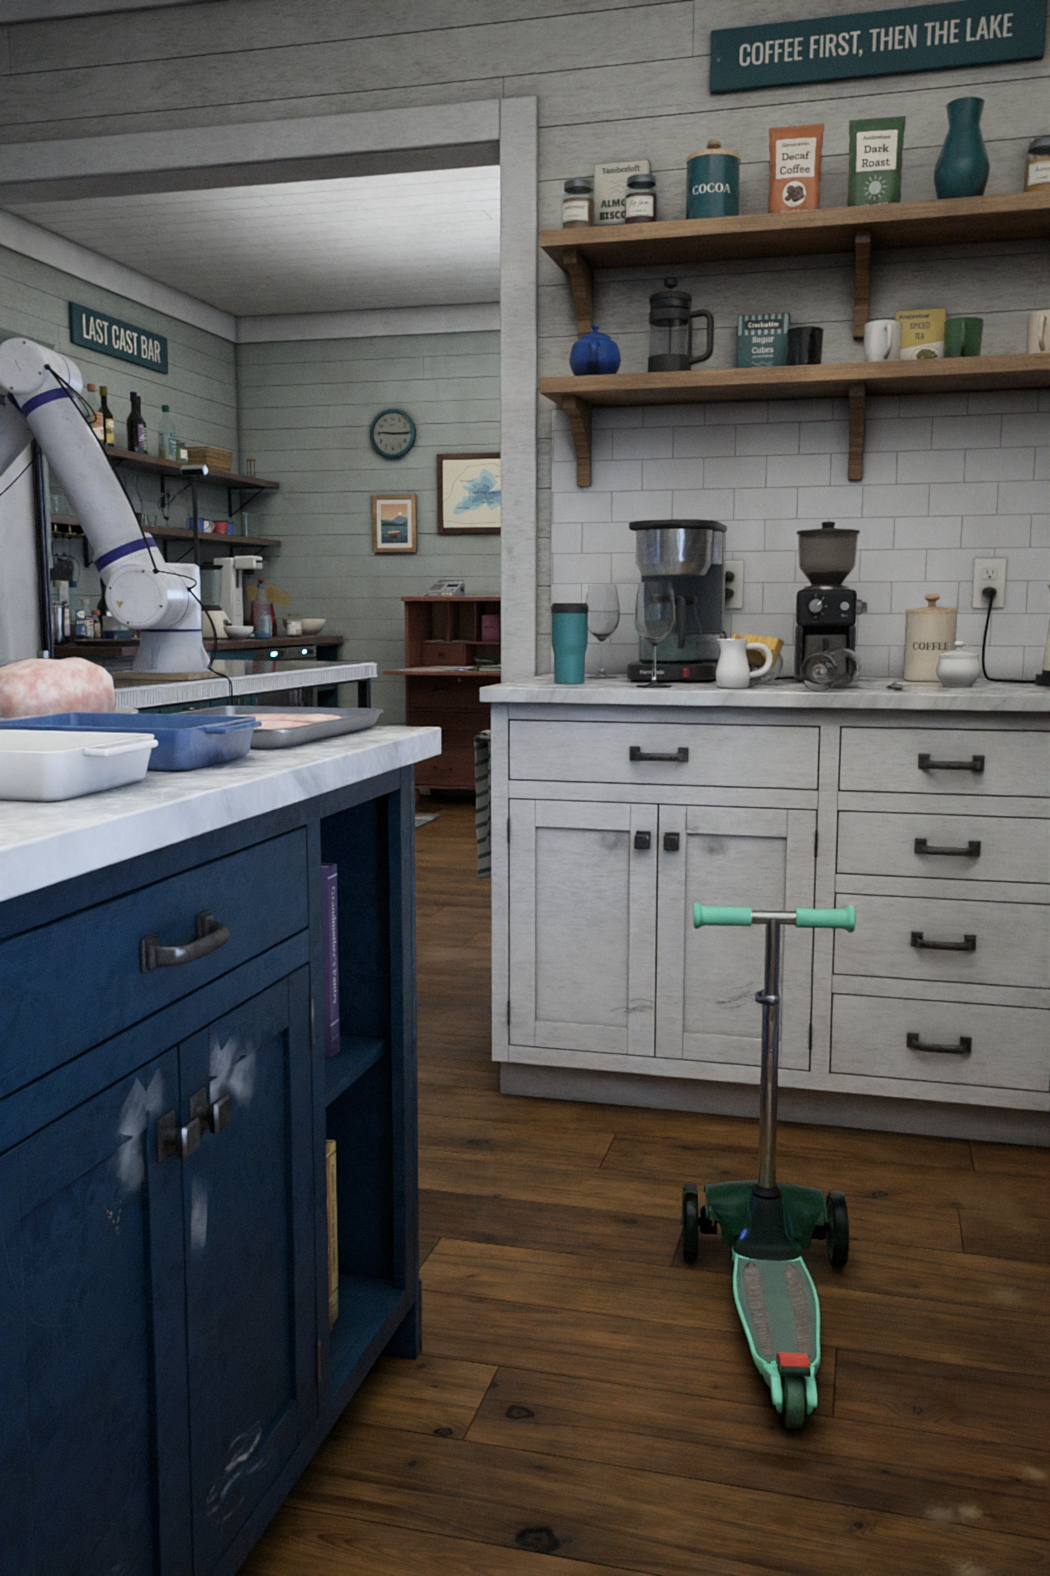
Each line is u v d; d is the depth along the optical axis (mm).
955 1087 2701
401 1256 1903
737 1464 1729
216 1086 1340
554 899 2871
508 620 3424
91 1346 1140
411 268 6643
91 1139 1112
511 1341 2012
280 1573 1538
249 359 7794
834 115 3093
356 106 3370
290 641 7141
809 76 3078
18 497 4830
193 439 7366
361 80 3358
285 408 7777
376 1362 1958
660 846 2789
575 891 2857
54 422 3290
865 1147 2732
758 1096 2878
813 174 2987
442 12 3286
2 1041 992
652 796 2779
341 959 1887
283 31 3392
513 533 3391
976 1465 1731
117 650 5557
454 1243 2319
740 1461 1735
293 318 7673
